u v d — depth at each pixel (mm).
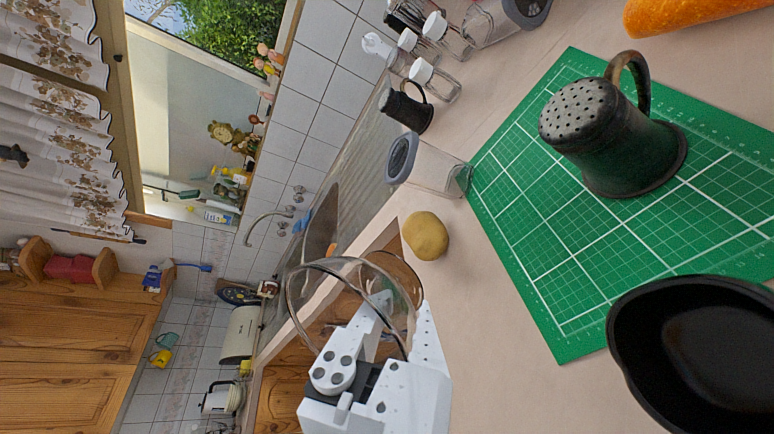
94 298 1632
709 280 134
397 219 612
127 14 871
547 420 252
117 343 1573
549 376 260
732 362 166
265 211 1445
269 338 1471
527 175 336
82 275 1548
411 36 567
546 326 272
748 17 203
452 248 422
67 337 1481
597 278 244
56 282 1583
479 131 437
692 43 229
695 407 169
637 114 191
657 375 181
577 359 244
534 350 278
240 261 1805
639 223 228
